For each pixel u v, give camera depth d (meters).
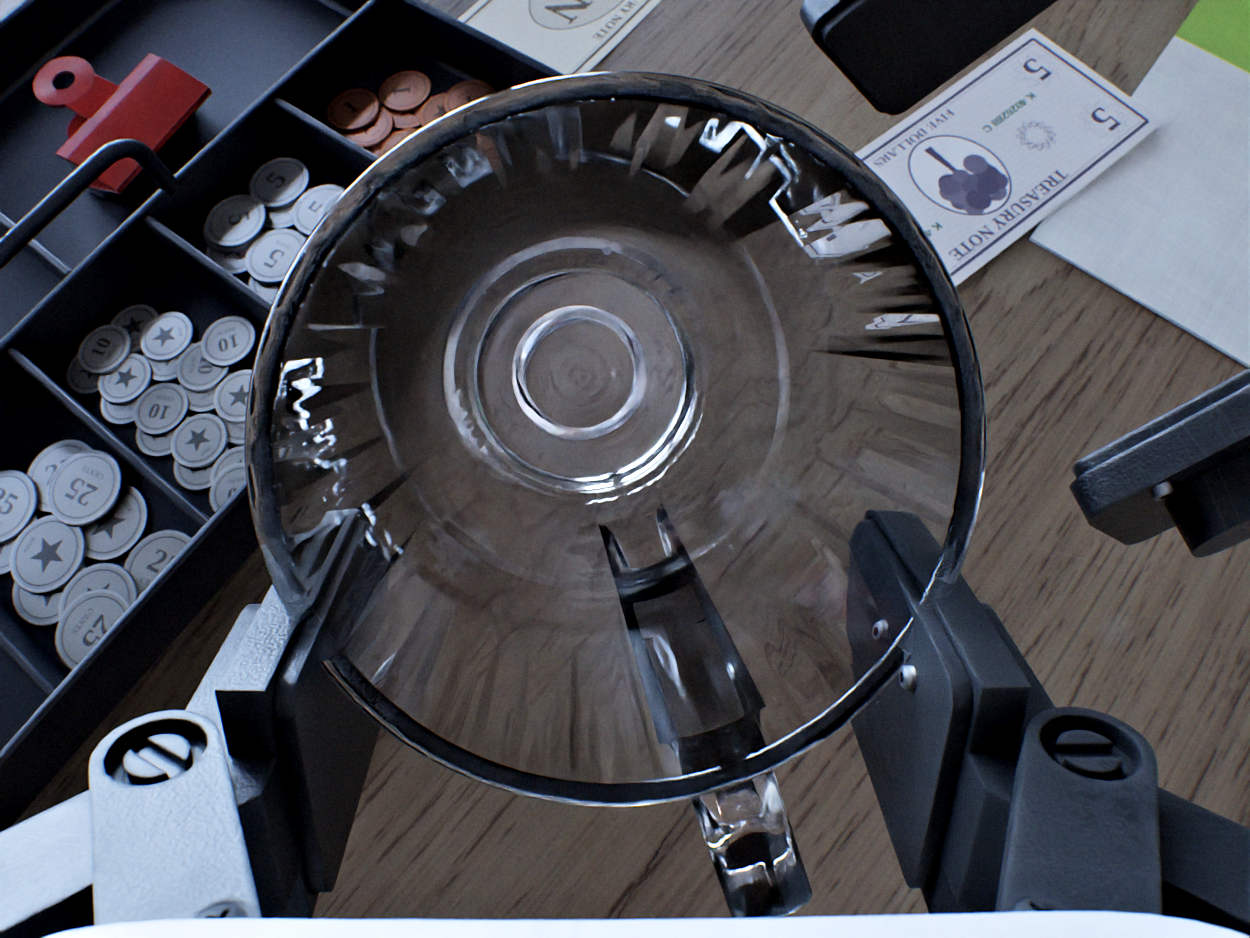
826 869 0.269
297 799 0.101
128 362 0.305
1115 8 0.387
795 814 0.275
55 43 0.369
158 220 0.310
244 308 0.307
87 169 0.277
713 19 0.398
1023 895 0.074
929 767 0.103
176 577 0.256
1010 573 0.298
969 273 0.339
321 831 0.105
